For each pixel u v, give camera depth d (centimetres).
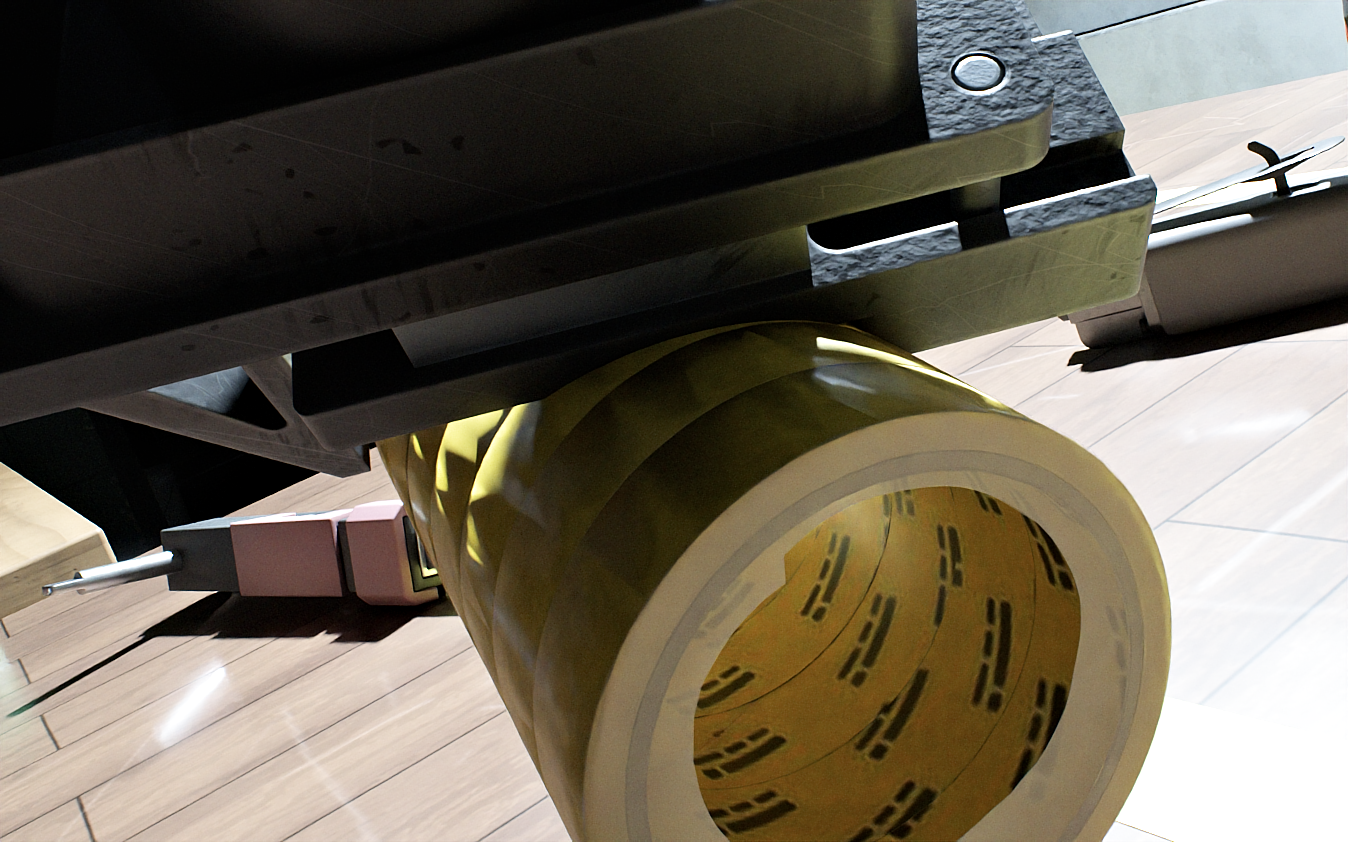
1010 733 13.9
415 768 36.6
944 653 15.2
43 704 54.9
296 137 10.8
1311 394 40.6
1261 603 29.8
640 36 10.8
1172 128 100.9
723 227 12.4
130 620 63.7
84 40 14.0
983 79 12.5
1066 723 13.4
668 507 10.9
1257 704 26.1
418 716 40.1
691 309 13.4
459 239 12.0
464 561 14.1
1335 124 80.6
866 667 16.0
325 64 10.8
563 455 12.7
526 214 12.1
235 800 38.6
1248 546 32.6
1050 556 13.4
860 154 12.1
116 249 11.3
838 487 10.8
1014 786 13.5
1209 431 40.6
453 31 10.7
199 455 706.8
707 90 11.5
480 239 11.9
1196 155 86.4
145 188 10.8
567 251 12.1
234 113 10.5
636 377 13.0
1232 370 45.1
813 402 11.4
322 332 12.2
